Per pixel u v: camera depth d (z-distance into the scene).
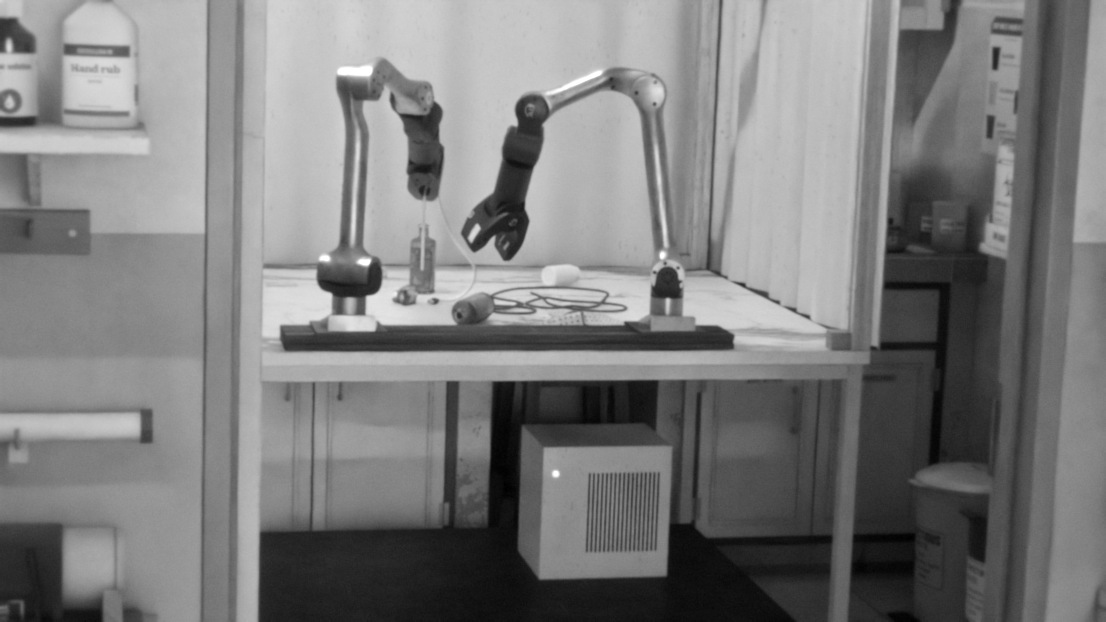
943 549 5.126
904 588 5.635
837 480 4.201
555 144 5.149
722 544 5.666
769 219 4.870
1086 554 2.774
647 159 4.052
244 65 2.574
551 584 4.742
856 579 5.704
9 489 2.461
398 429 5.424
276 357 3.895
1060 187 2.680
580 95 4.041
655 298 4.083
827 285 4.423
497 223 4.114
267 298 4.524
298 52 4.995
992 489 2.854
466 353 3.969
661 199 4.055
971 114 5.753
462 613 4.501
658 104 4.014
